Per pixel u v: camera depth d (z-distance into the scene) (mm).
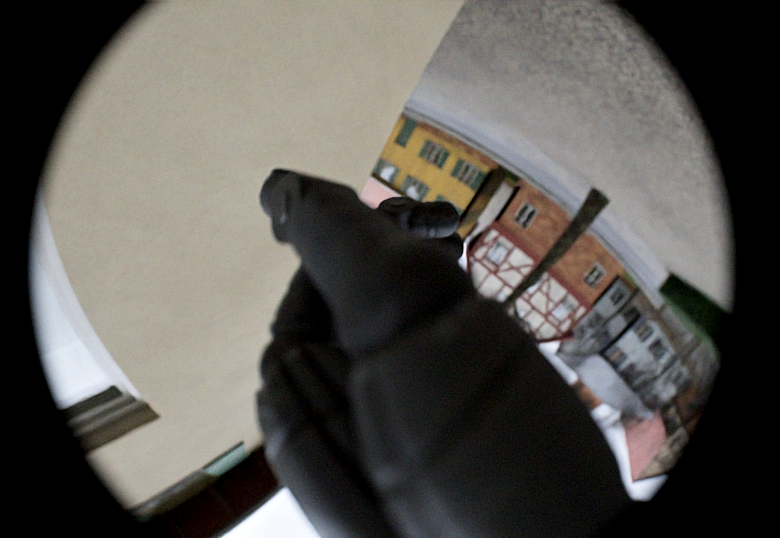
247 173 384
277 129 371
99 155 143
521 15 801
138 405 469
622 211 2864
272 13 199
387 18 328
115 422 372
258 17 191
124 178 195
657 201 1472
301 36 262
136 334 333
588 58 765
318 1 224
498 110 3217
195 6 117
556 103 1681
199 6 121
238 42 203
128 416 426
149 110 173
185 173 282
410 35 400
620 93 805
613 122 1171
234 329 643
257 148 366
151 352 391
